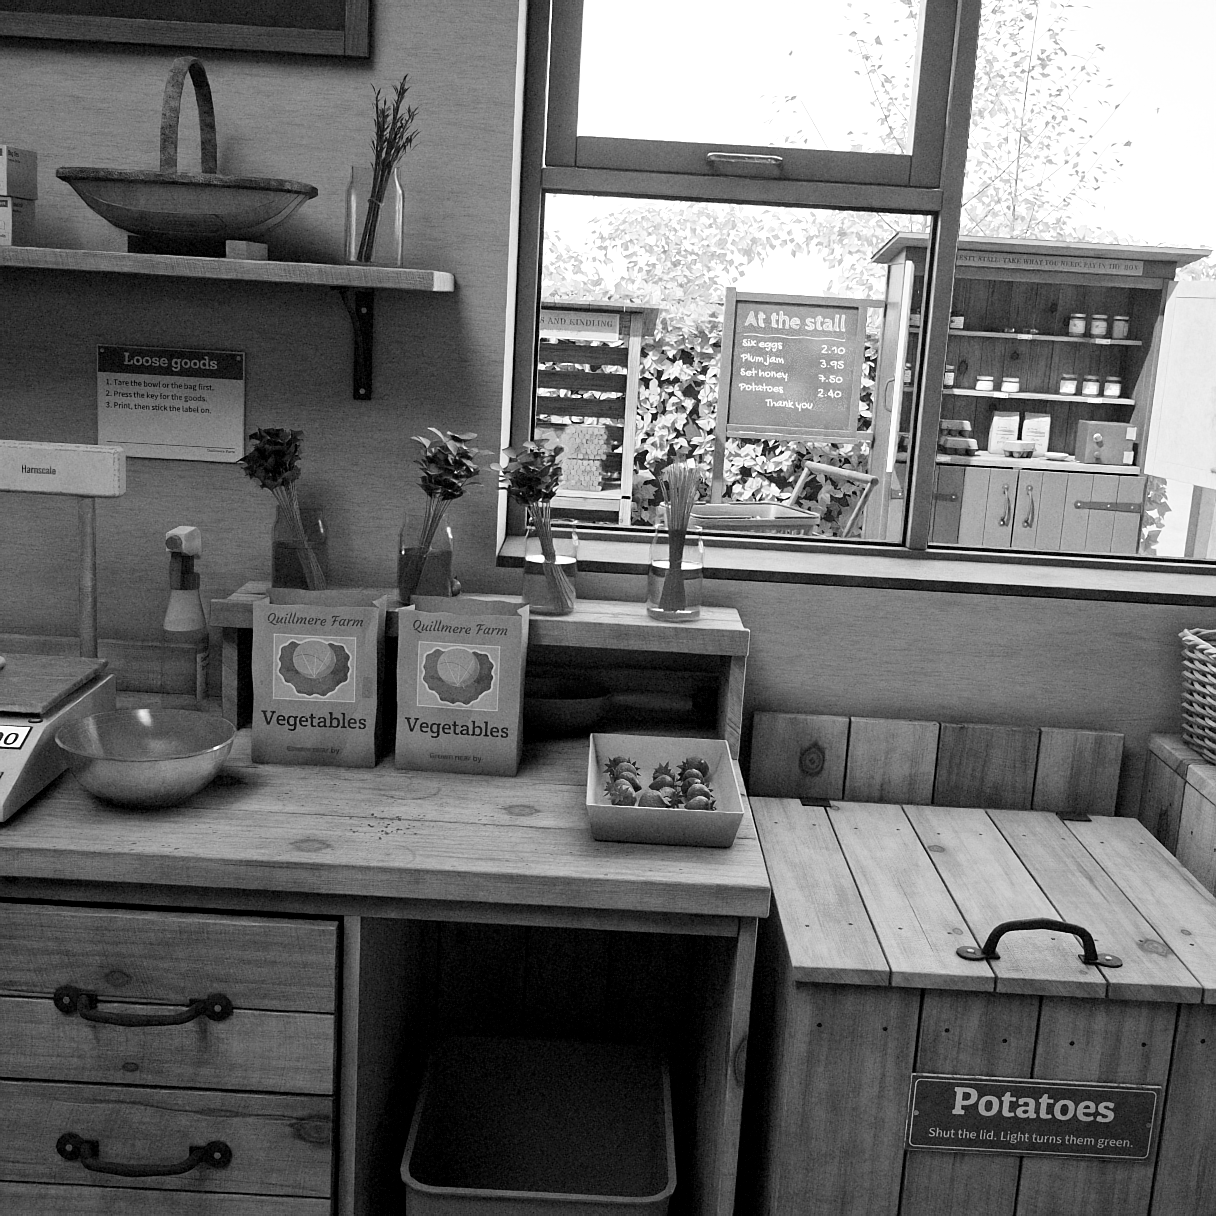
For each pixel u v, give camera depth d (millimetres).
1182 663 2064
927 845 1891
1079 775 2101
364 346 2016
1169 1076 1565
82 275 2005
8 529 2076
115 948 1535
